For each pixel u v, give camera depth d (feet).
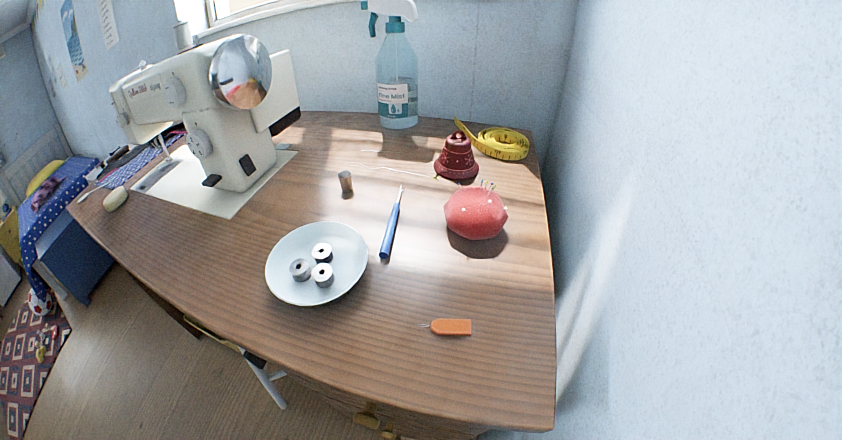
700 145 0.397
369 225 1.025
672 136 0.502
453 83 1.793
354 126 1.694
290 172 1.306
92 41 1.873
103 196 1.228
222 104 0.861
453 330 0.703
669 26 0.449
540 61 1.538
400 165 1.333
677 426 0.288
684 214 0.447
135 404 1.926
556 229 1.462
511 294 0.802
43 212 2.218
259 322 0.712
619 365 0.575
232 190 1.150
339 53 1.806
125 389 2.016
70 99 3.006
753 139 0.243
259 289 0.799
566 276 1.171
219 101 0.844
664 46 0.492
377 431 2.340
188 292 0.760
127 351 2.447
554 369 0.619
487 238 0.921
